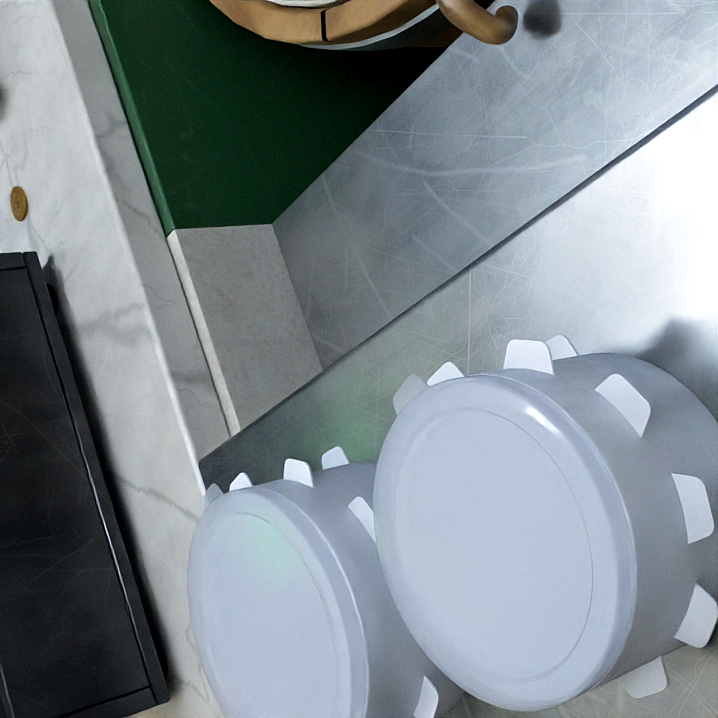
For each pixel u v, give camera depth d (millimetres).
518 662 343
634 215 351
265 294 663
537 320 390
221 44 720
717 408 337
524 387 322
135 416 652
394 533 380
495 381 331
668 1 442
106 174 643
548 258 382
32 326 680
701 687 357
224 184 677
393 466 376
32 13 685
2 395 653
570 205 371
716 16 426
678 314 344
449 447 354
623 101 466
